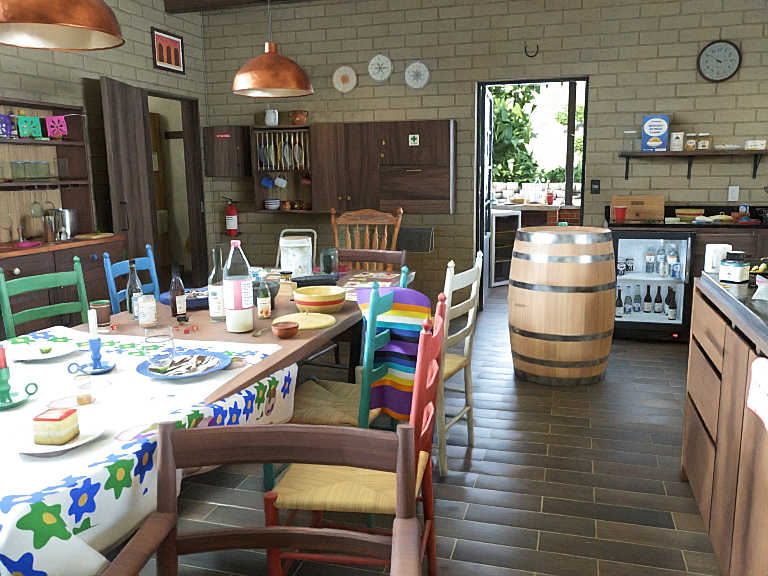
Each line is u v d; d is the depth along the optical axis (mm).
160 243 7328
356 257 4313
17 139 3935
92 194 4921
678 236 4795
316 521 2240
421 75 5758
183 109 6279
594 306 3922
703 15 5083
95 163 4939
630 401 3766
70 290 4096
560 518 2518
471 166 5785
